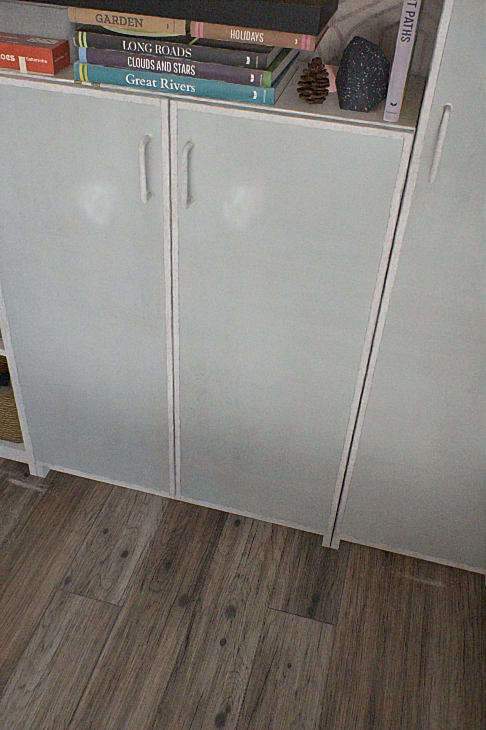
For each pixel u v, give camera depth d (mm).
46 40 1209
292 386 1443
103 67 1165
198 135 1169
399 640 1564
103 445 1713
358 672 1501
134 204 1281
